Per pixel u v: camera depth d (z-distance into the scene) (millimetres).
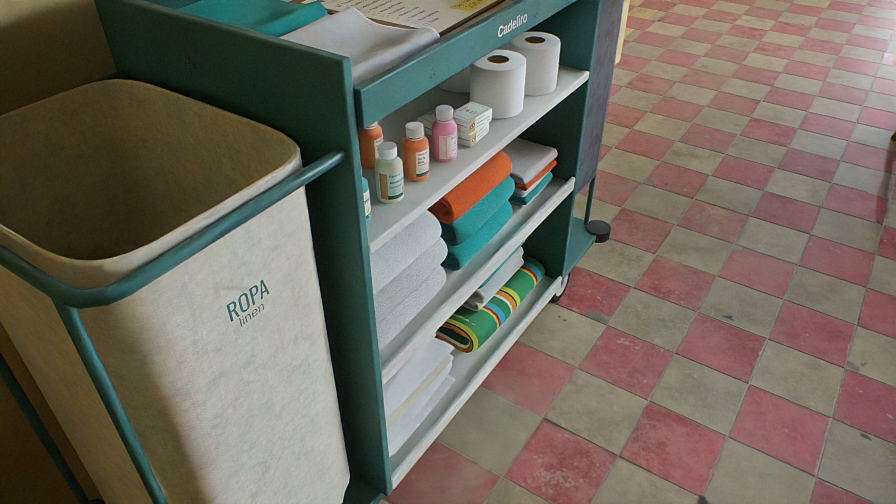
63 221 1017
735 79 3291
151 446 829
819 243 2226
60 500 1372
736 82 3262
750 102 3084
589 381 1755
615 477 1527
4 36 990
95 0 975
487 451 1584
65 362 831
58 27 1049
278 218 807
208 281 745
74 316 650
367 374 1093
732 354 1829
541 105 1290
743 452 1578
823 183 2523
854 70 3372
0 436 1208
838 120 2935
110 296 623
